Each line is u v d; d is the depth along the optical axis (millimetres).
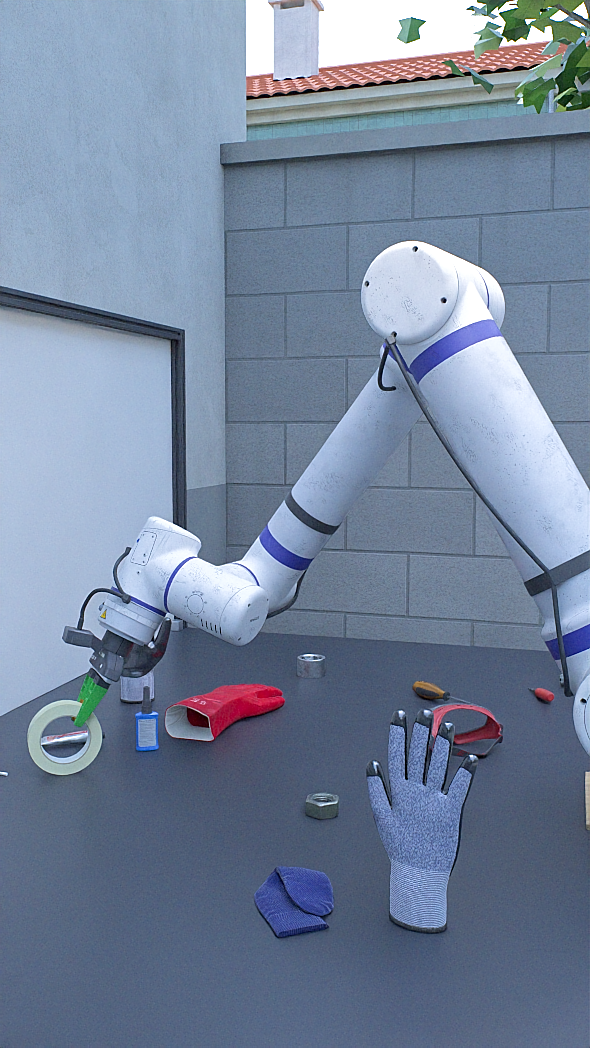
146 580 1537
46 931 1069
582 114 2671
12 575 1878
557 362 2782
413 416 1489
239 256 3048
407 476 2949
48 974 986
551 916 1104
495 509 1220
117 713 1872
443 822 1051
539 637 2873
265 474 3091
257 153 2967
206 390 2963
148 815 1386
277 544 1584
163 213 2642
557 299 2766
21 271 2019
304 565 1608
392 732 1082
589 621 1184
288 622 3115
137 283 2512
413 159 2853
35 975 984
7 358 1839
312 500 1546
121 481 2314
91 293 2292
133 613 1533
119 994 951
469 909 1119
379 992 956
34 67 2039
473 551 2909
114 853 1263
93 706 1527
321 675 2140
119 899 1141
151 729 1656
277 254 3009
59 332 2019
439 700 1964
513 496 1230
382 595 3010
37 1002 938
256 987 964
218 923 1087
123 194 2425
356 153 2891
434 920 1066
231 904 1130
